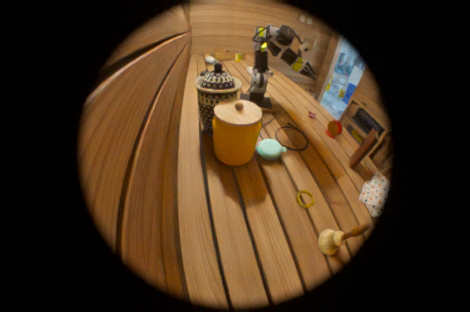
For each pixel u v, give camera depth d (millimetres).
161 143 259
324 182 459
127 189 119
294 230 345
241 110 395
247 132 382
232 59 1533
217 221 354
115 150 103
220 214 368
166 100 317
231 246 312
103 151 84
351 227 338
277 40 368
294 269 270
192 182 427
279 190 431
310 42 1879
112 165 96
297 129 651
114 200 89
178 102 686
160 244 216
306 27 1655
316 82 2570
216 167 473
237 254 298
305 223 358
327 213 378
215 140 431
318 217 370
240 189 427
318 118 760
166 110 315
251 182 444
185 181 426
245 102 430
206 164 477
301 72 405
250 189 427
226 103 416
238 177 453
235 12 1408
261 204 396
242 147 409
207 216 360
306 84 2579
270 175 467
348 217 364
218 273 262
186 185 417
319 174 482
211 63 1270
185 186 415
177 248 308
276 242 322
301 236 332
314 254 294
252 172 470
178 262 278
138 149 157
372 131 417
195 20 1396
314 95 2337
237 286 242
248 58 1689
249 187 432
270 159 488
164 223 270
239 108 381
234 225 350
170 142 456
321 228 345
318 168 502
